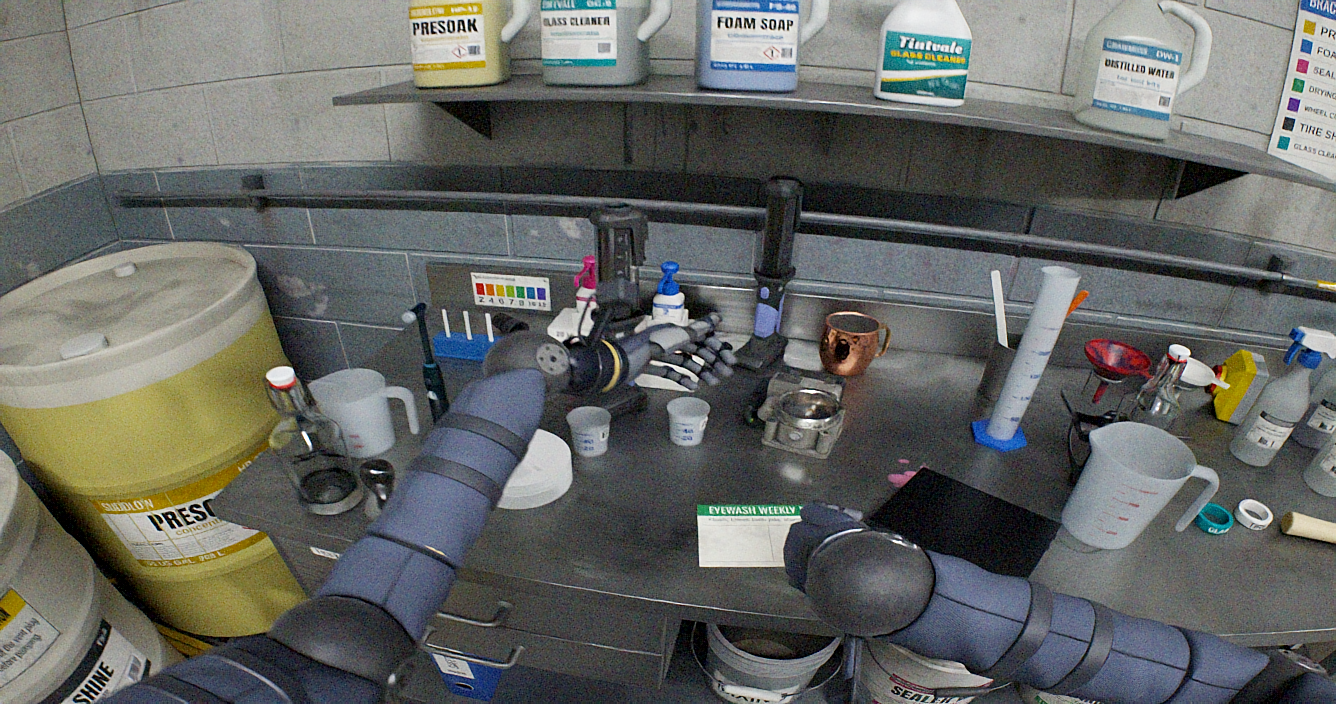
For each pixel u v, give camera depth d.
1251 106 0.747
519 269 1.196
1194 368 0.870
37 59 1.038
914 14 0.660
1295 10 0.634
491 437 0.498
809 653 1.171
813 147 0.974
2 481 0.789
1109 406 0.936
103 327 0.989
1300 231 0.827
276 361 1.209
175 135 1.192
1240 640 0.528
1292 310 0.905
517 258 1.208
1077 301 0.852
